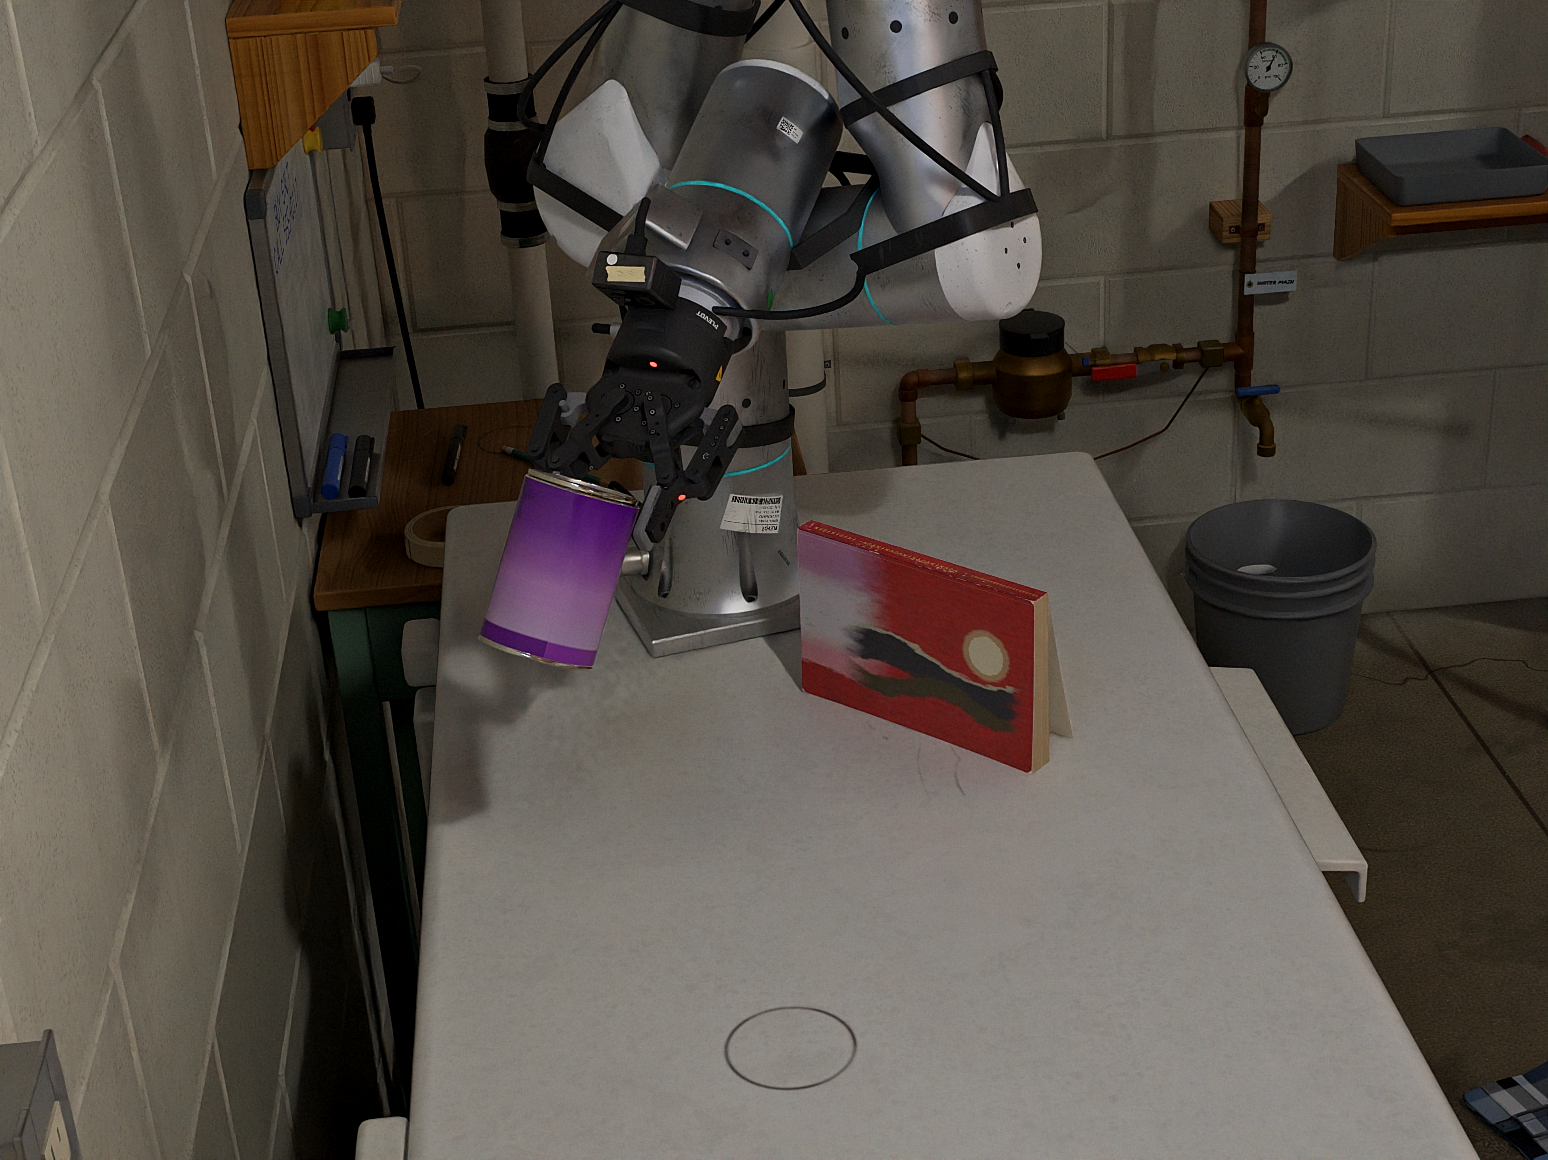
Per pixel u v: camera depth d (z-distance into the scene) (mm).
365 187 3238
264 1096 1772
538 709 1828
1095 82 3268
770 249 1553
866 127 1569
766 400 1864
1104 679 1823
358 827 2503
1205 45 3260
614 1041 1453
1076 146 3309
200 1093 1534
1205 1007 1452
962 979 1491
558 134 1723
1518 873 3049
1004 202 1557
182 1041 1489
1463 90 3326
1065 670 1839
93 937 1274
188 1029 1511
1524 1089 2654
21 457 1216
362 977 2420
